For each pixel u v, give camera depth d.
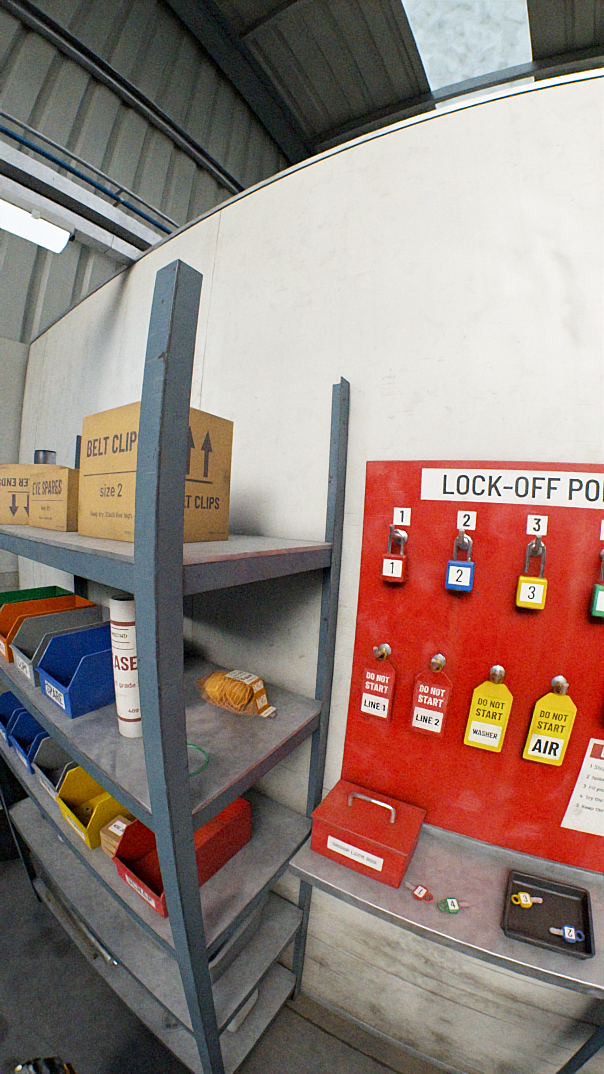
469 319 0.516
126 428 0.478
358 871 0.500
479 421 0.525
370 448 0.625
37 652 0.628
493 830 0.513
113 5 1.234
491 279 0.489
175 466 0.331
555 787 0.462
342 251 0.624
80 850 0.558
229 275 0.783
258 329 0.743
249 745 0.535
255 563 0.456
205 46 1.827
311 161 0.638
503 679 0.511
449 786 0.557
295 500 0.713
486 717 0.505
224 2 1.667
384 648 0.612
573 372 0.443
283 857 0.612
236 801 0.663
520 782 0.493
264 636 0.772
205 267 0.827
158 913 0.461
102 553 0.383
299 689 0.731
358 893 0.460
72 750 0.488
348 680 0.670
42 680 0.600
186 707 0.634
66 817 0.619
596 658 0.438
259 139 2.705
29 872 0.977
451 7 1.549
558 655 0.467
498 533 0.510
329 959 0.728
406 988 0.606
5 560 1.577
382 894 0.457
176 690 0.354
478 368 0.517
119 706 0.517
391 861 0.468
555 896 0.408
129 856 0.543
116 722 0.556
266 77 2.289
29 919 0.886
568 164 0.390
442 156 0.496
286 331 0.704
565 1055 0.391
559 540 0.464
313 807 0.681
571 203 0.402
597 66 1.654
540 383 0.470
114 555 0.369
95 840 0.573
